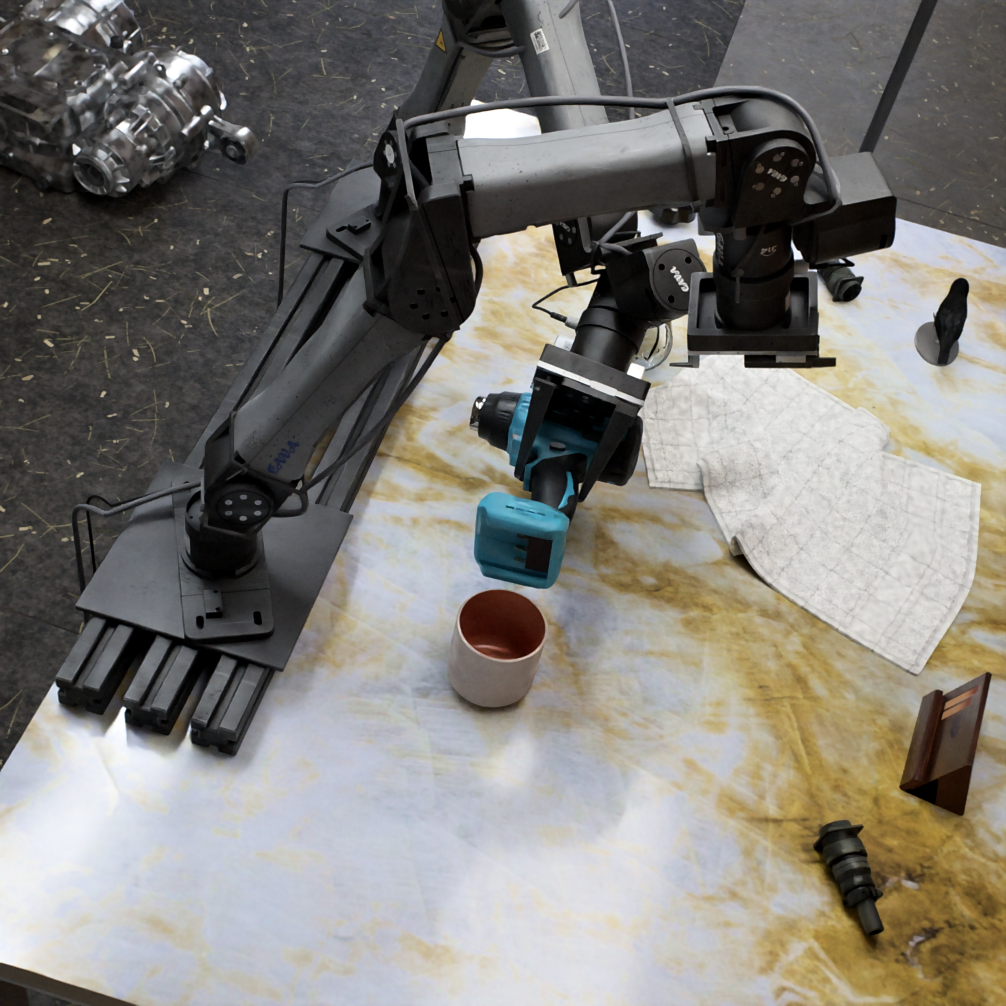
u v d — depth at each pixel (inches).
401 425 55.16
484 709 46.51
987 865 45.54
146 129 108.31
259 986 38.88
